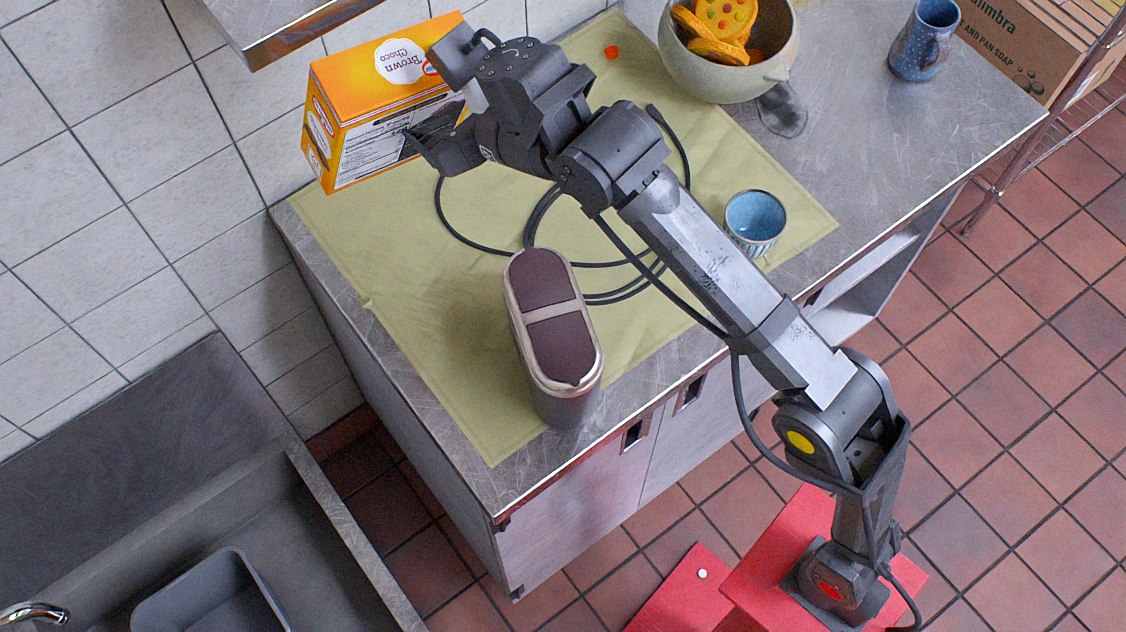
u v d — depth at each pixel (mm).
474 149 864
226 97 1184
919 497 2122
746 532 2093
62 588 1809
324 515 2067
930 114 1444
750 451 2171
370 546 1835
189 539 1955
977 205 2442
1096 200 2444
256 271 1489
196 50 1102
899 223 1366
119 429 1564
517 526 1410
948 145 1420
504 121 784
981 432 2185
